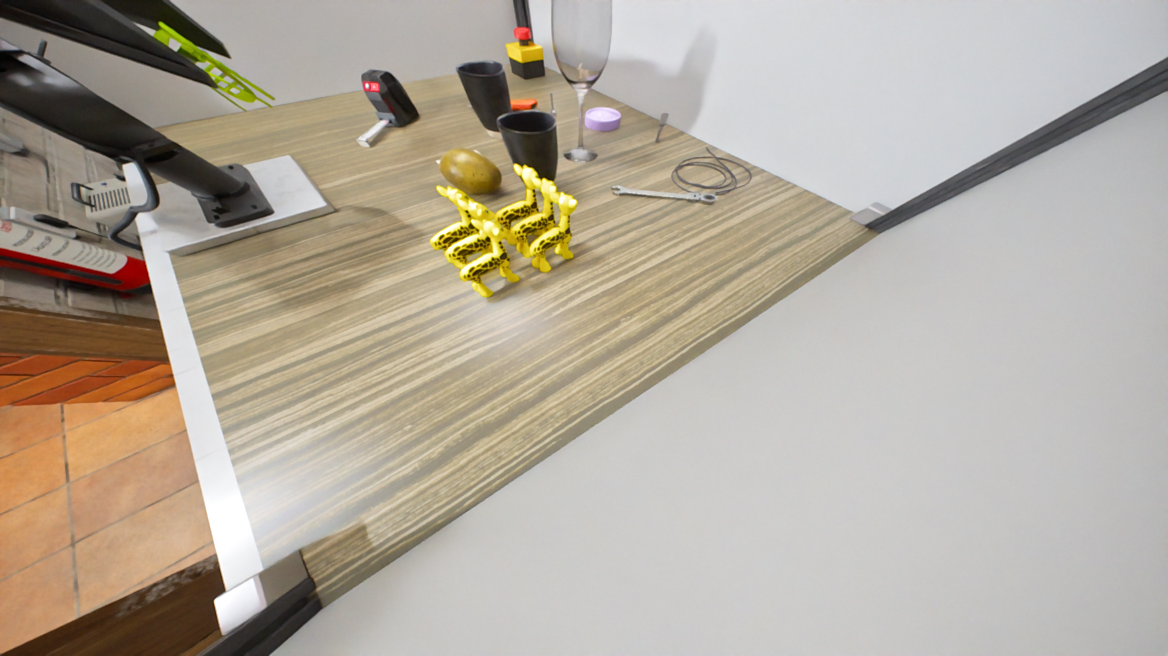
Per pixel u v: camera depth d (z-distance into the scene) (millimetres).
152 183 271
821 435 59
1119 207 77
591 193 384
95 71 368
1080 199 98
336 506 193
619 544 63
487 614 66
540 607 58
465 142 442
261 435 214
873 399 60
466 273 241
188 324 264
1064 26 202
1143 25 185
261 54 427
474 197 372
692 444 90
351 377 240
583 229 346
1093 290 53
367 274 298
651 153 443
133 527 775
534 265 306
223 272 294
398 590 119
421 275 300
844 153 345
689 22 365
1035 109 233
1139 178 87
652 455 100
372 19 456
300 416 222
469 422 224
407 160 411
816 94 325
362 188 374
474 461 210
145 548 753
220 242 310
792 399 80
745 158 437
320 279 293
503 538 107
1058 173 146
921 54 255
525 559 81
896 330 84
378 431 218
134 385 889
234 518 190
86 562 735
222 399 227
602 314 282
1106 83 206
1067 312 52
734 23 334
